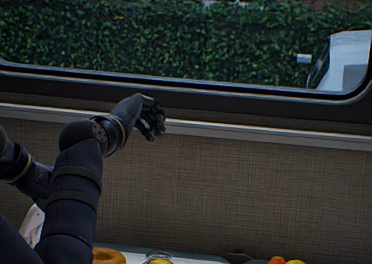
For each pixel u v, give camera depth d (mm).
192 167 2065
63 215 1189
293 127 2006
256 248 2103
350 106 1966
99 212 2129
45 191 1436
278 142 1976
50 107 2051
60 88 2043
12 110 2039
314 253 2087
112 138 1338
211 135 1992
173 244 2128
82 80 2041
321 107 1975
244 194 2068
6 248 1051
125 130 1384
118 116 1404
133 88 2020
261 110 1995
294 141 1970
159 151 2065
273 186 2052
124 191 2105
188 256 2018
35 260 1075
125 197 2109
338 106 1970
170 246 2131
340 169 2020
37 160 2112
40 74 2078
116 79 2059
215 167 2058
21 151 1406
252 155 2038
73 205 1201
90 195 1229
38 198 1441
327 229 2065
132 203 2111
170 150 2060
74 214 1192
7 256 1050
